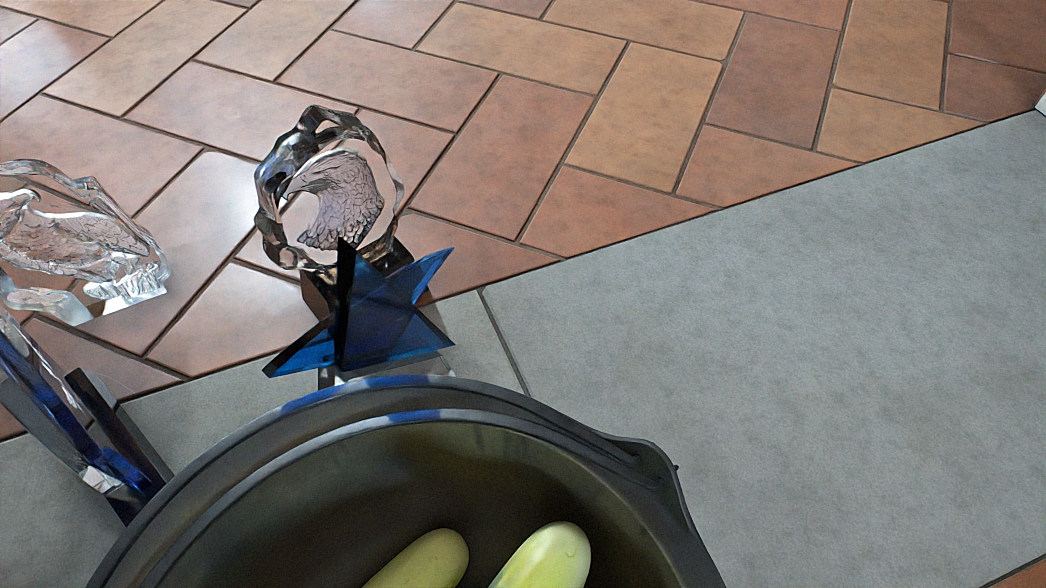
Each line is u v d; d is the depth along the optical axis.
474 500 0.568
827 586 0.562
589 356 0.696
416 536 0.572
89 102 0.948
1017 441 0.637
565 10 1.077
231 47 1.024
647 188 0.843
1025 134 0.894
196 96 0.954
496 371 0.686
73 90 0.964
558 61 0.997
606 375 0.682
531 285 0.751
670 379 0.679
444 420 0.495
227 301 0.741
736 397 0.667
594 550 0.530
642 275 0.758
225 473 0.477
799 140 0.890
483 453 0.539
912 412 0.656
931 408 0.658
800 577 0.566
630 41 1.030
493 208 0.821
